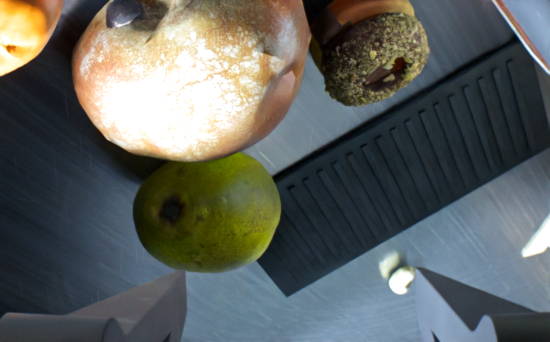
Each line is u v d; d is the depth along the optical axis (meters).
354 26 0.613
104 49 0.537
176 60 0.526
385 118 0.714
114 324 0.236
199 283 0.780
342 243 0.809
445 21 0.669
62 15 0.548
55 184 0.641
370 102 0.637
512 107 0.762
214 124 0.537
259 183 0.635
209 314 0.818
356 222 0.794
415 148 0.753
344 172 0.739
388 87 0.635
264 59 0.532
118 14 0.536
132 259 0.727
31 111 0.589
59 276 0.709
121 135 0.552
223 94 0.530
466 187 0.816
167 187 0.625
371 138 0.723
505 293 0.994
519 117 0.775
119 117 0.542
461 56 0.701
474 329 0.242
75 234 0.683
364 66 0.611
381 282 0.885
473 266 0.928
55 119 0.601
